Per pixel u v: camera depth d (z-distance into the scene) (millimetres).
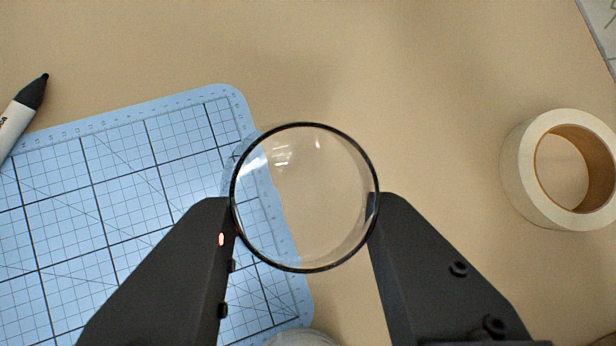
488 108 311
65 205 252
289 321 257
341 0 312
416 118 301
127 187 259
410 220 133
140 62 280
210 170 269
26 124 252
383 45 309
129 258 251
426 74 310
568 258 295
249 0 301
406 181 290
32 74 268
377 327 266
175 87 280
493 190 298
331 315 264
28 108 248
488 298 104
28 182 252
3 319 235
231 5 298
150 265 115
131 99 274
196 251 120
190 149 270
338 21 308
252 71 290
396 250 120
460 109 308
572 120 291
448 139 301
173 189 263
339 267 271
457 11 325
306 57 298
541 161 308
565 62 330
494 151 304
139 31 284
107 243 251
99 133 264
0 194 248
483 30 325
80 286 244
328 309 264
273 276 261
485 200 295
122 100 273
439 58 314
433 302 103
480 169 300
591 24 337
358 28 309
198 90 279
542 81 323
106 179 259
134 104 274
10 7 275
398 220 133
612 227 305
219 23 294
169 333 95
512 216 296
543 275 290
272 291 259
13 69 267
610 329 289
